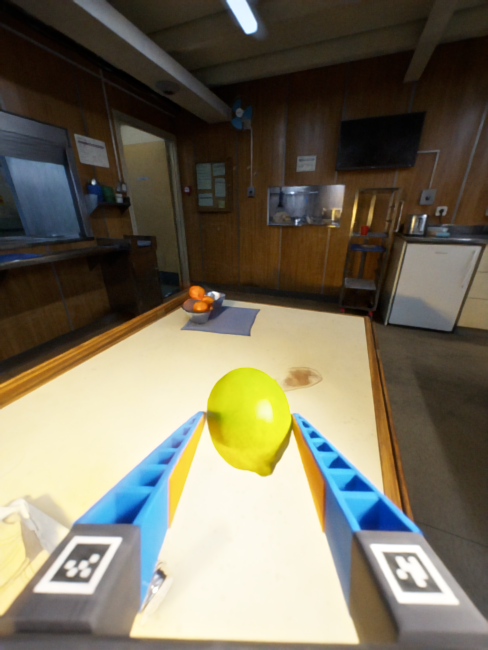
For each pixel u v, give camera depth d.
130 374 0.606
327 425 0.460
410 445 1.278
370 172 2.629
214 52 2.238
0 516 0.316
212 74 2.462
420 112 2.259
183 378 0.591
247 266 3.531
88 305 2.413
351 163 2.581
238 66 2.361
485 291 2.186
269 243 3.296
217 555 0.286
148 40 1.685
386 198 2.662
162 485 0.090
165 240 3.719
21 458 0.400
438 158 2.399
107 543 0.065
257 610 0.247
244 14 1.523
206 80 2.500
